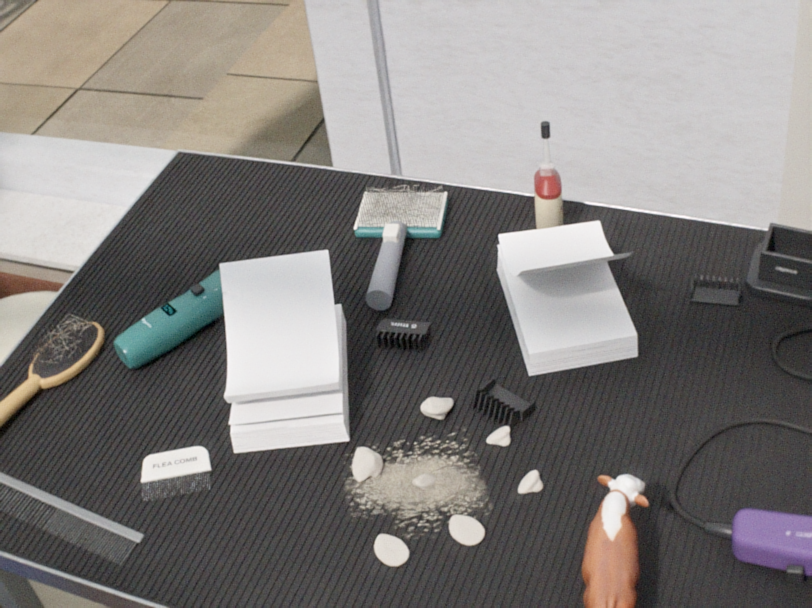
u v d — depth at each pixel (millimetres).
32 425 1064
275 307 1032
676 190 1321
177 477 993
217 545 934
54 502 984
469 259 1170
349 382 1060
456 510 933
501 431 979
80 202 1697
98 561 933
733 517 891
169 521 960
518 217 1213
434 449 987
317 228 1240
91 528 961
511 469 960
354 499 956
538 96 1306
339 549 919
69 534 958
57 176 1694
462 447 985
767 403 978
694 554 871
